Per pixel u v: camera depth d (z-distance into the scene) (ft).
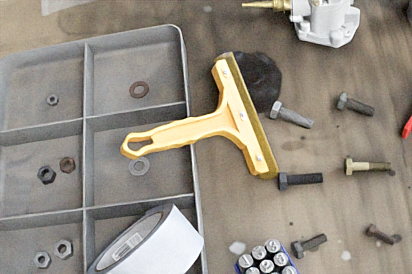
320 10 2.149
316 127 2.163
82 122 2.190
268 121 2.202
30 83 2.426
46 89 2.399
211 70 2.343
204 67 2.354
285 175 2.023
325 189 2.045
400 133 2.105
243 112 2.082
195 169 2.050
